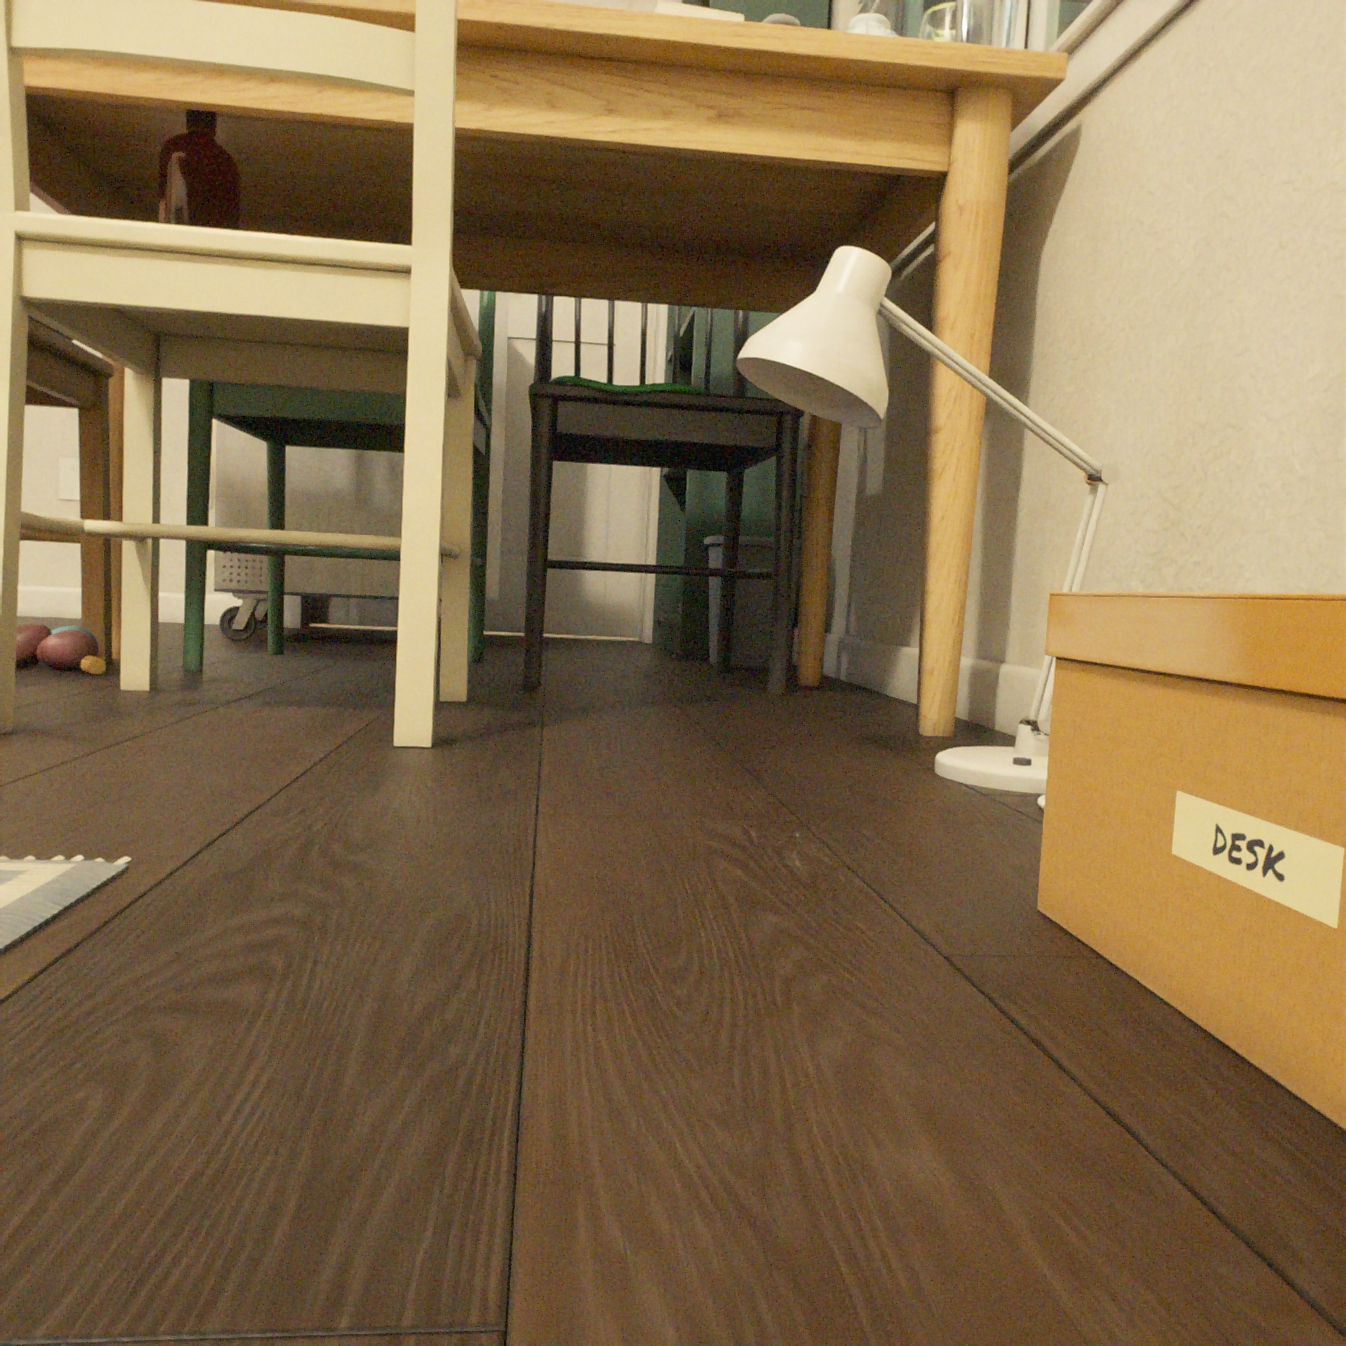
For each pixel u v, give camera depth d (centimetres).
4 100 98.6
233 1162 30.0
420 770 92.4
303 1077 35.1
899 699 181.6
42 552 316.0
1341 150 86.0
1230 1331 25.0
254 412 170.4
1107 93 123.5
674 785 90.9
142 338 135.4
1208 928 42.7
